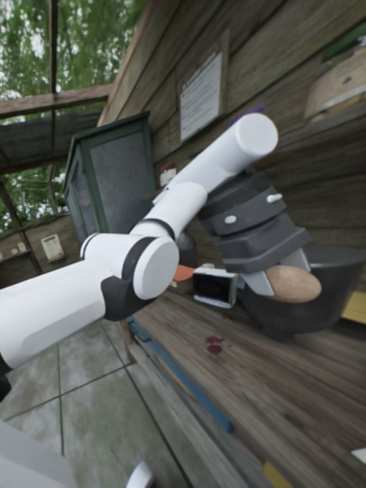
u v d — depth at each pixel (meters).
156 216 0.195
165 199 0.209
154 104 0.721
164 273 0.143
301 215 0.426
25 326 0.112
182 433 0.716
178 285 0.623
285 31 0.352
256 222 0.195
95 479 0.680
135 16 4.155
